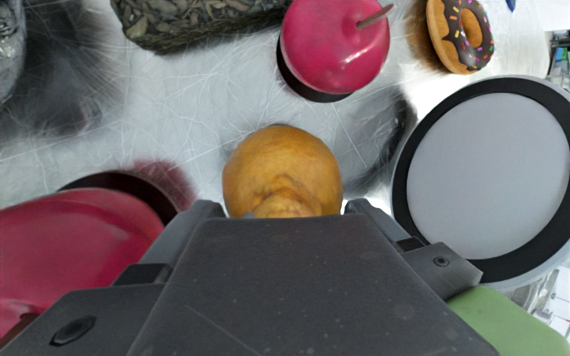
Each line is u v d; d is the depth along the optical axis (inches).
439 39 7.69
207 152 3.33
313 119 5.37
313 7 3.16
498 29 12.86
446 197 5.50
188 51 2.79
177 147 2.78
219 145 3.56
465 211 4.94
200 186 3.17
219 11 2.66
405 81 7.66
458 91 7.32
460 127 6.54
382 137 7.12
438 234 5.01
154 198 2.26
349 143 6.24
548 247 3.28
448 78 9.40
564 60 145.52
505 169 4.90
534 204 4.02
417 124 7.93
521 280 3.30
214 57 3.28
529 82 5.62
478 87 6.81
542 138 4.69
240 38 3.68
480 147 5.70
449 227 4.95
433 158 6.54
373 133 6.85
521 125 5.25
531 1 18.68
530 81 5.62
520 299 53.47
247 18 3.31
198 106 3.13
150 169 2.30
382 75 6.92
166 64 2.45
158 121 2.43
